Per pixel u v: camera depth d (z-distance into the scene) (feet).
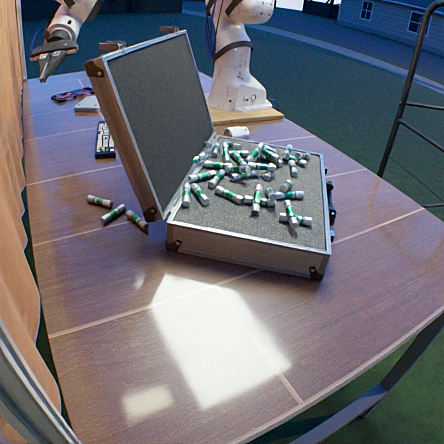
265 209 1.907
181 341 1.401
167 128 1.859
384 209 2.390
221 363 1.335
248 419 1.151
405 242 2.094
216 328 1.472
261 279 1.733
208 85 4.517
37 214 1.973
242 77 3.433
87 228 1.917
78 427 1.046
